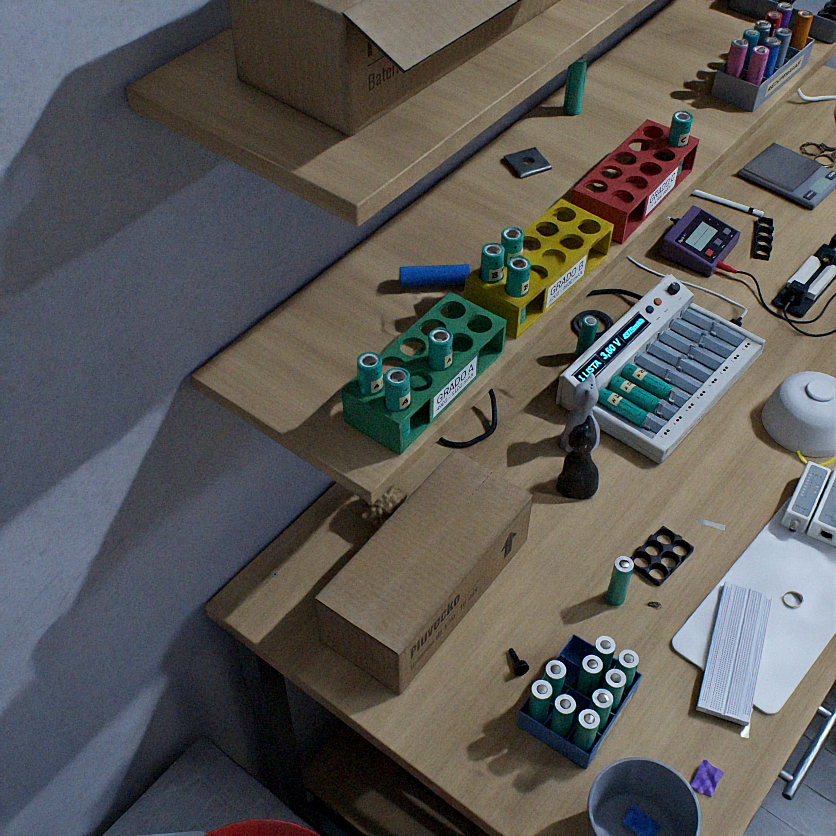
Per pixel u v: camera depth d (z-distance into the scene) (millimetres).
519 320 1018
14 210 762
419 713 1150
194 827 1282
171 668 1259
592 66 1350
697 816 1010
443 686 1171
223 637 1325
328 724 1765
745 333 1481
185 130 763
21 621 992
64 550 992
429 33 682
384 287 1084
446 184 1193
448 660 1191
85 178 799
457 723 1143
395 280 1091
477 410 1431
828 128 1849
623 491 1343
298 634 1212
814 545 1285
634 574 1264
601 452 1384
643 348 1457
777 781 1884
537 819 1077
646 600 1241
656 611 1232
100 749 1218
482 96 770
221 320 1014
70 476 949
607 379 1405
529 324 1043
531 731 1128
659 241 1655
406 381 899
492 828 1073
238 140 736
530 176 1203
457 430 1408
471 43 790
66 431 916
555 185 1192
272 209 994
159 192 867
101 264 855
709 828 1071
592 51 1356
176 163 867
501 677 1178
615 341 1436
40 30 708
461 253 1118
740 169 1774
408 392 911
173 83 781
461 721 1145
